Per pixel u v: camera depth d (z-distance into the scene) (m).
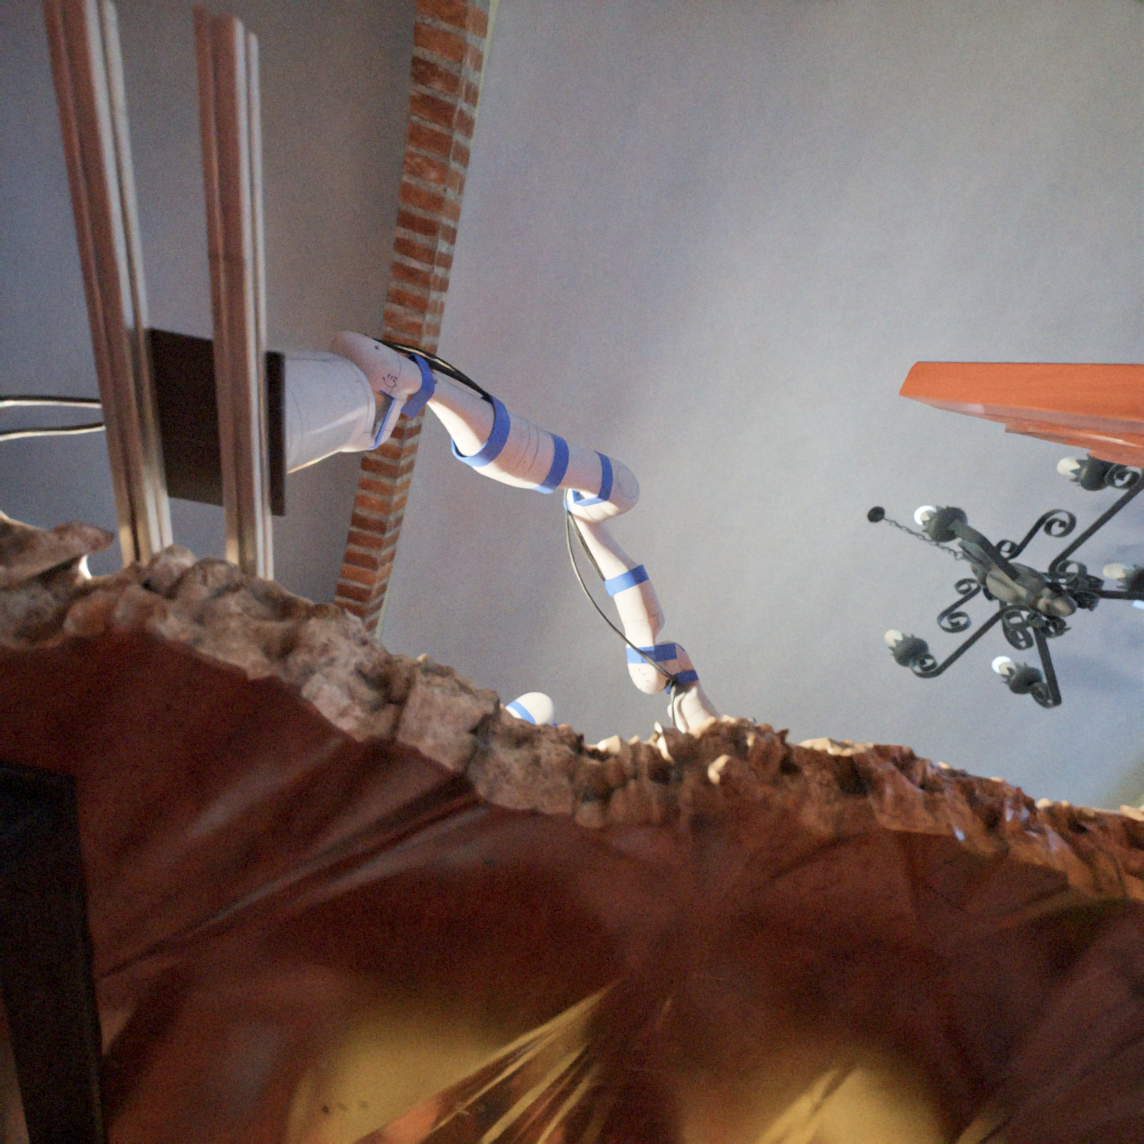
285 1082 0.440
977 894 0.352
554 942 0.371
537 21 1.908
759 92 1.988
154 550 0.338
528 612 2.839
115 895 0.351
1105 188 2.107
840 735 3.166
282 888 0.349
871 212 2.137
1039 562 2.733
